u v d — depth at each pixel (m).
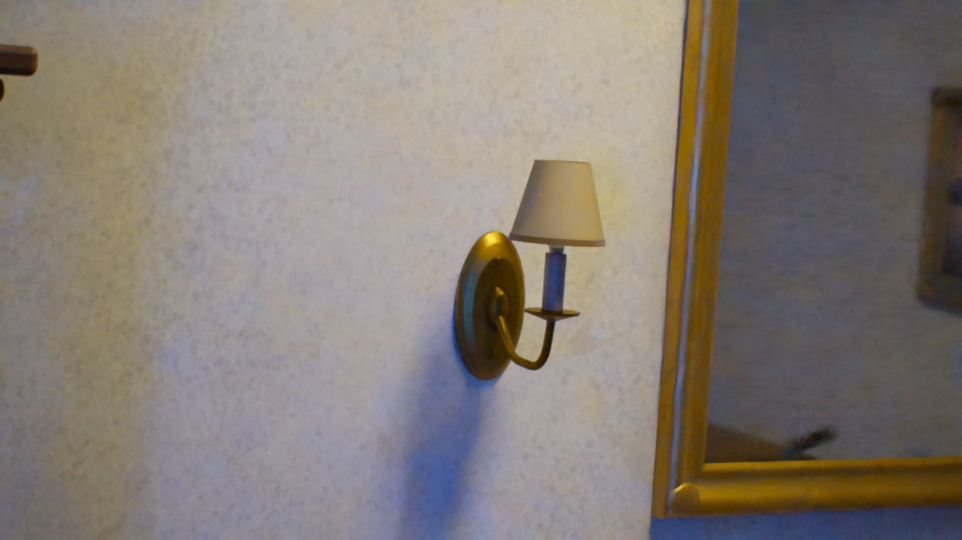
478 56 2.685
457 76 2.675
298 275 2.607
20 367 2.469
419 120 2.658
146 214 2.518
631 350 2.817
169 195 2.528
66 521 2.509
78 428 2.505
